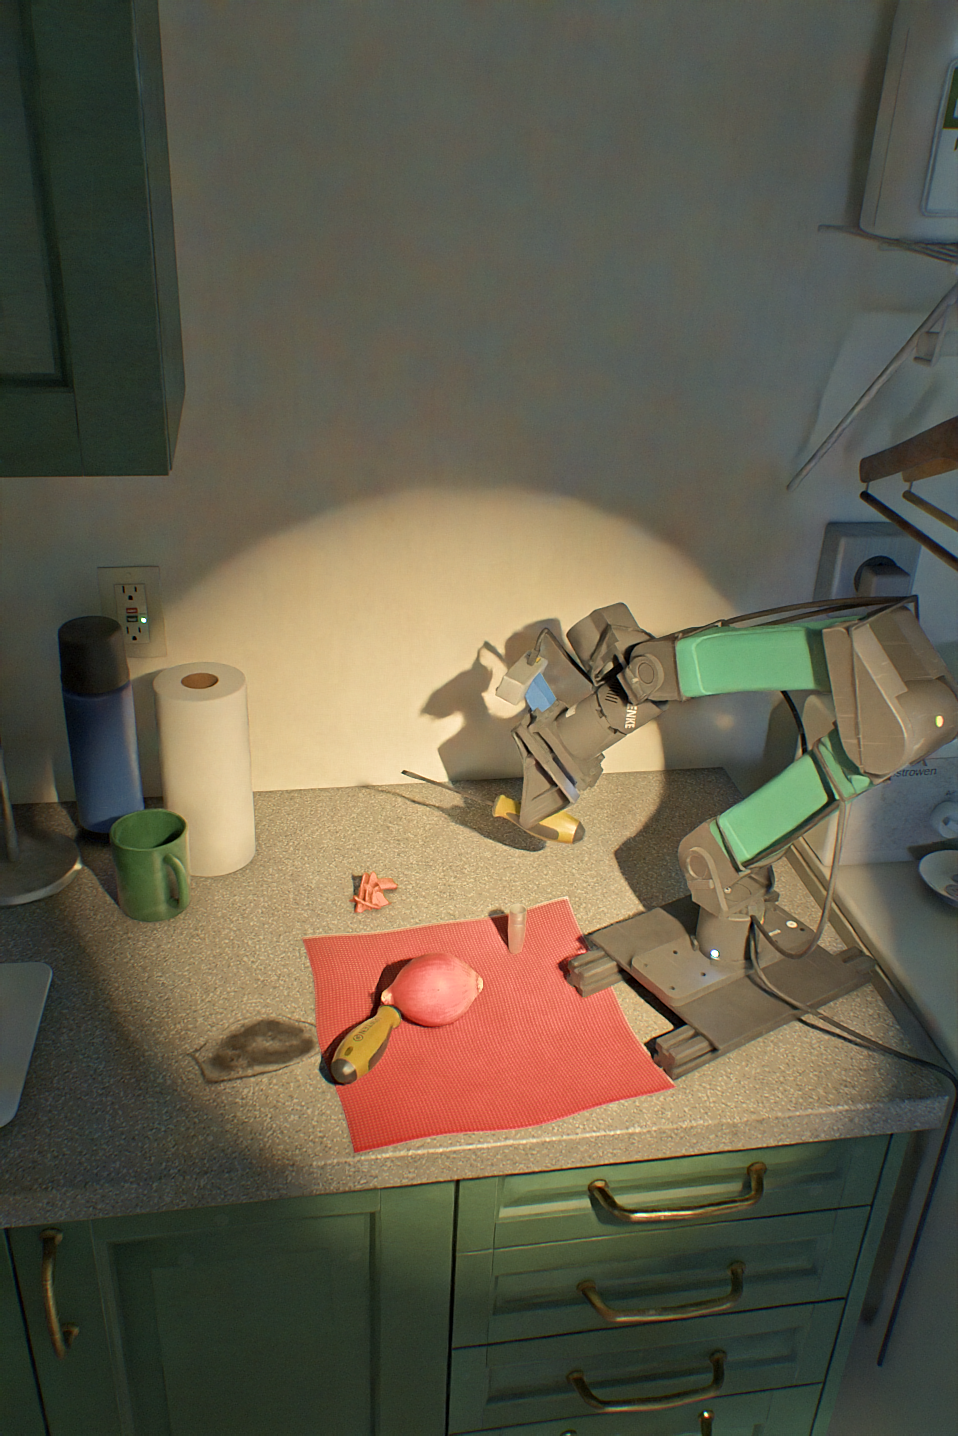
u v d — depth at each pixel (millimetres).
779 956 1251
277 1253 1151
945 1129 1216
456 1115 1098
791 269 1381
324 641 1498
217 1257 1141
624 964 1238
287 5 1181
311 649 1500
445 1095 1119
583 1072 1152
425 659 1532
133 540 1400
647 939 1274
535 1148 1083
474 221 1301
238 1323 1186
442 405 1386
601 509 1478
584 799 1589
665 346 1398
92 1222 1090
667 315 1381
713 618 1573
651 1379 1345
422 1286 1204
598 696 1253
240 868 1421
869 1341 1398
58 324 976
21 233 942
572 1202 1193
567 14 1224
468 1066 1153
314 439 1380
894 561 1516
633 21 1237
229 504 1399
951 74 1163
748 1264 1275
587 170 1296
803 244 1370
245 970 1264
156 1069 1135
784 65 1280
